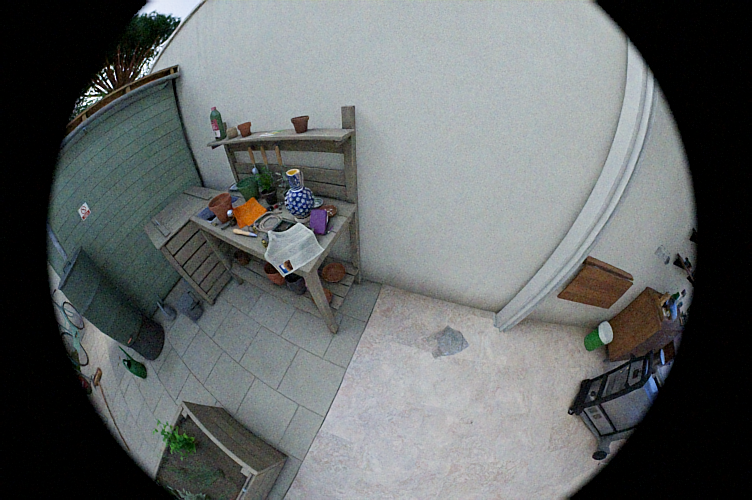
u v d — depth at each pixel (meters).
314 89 0.792
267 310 1.486
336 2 0.429
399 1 0.387
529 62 0.386
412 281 1.557
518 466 0.438
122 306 0.629
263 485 0.349
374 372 1.174
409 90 0.682
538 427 0.636
